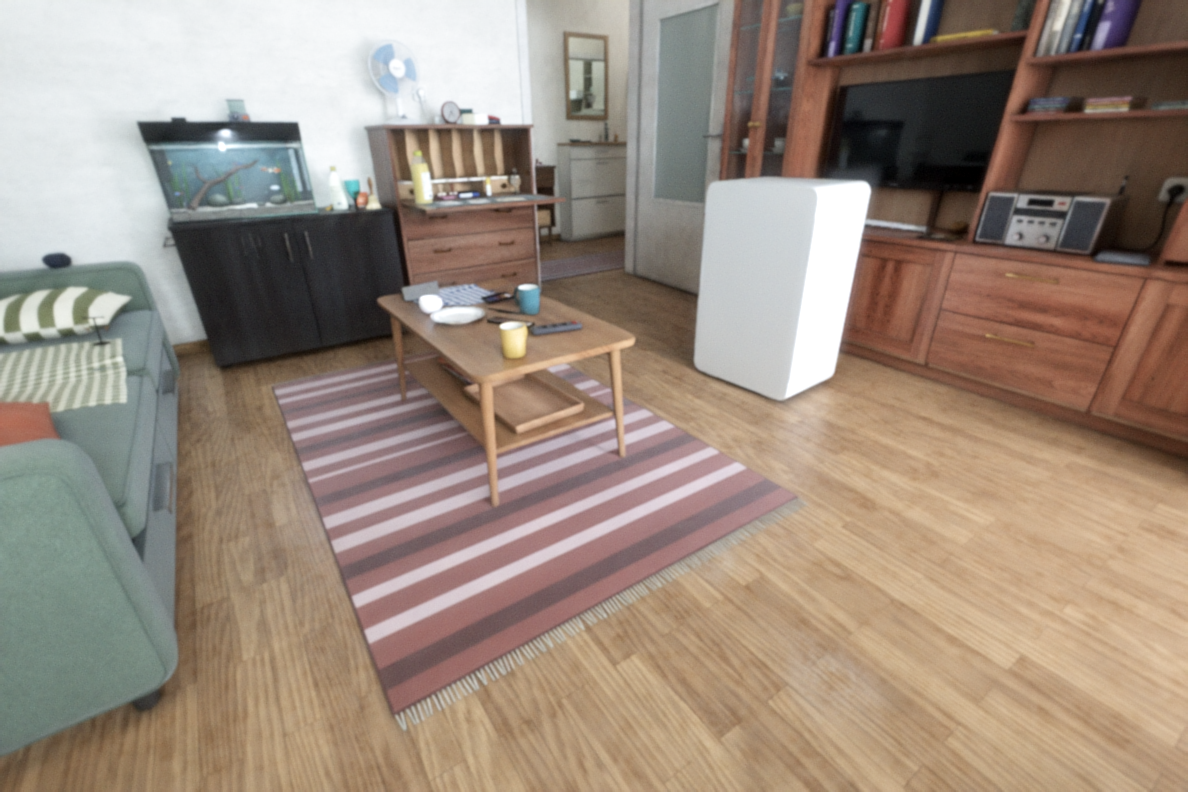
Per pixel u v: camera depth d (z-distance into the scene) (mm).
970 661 1206
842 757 1025
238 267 2668
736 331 2436
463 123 3146
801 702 1124
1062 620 1303
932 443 2044
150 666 1070
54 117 2439
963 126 2407
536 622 1311
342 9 2869
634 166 4243
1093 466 1890
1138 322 1899
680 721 1091
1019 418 2210
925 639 1259
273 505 1761
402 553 1537
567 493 1783
